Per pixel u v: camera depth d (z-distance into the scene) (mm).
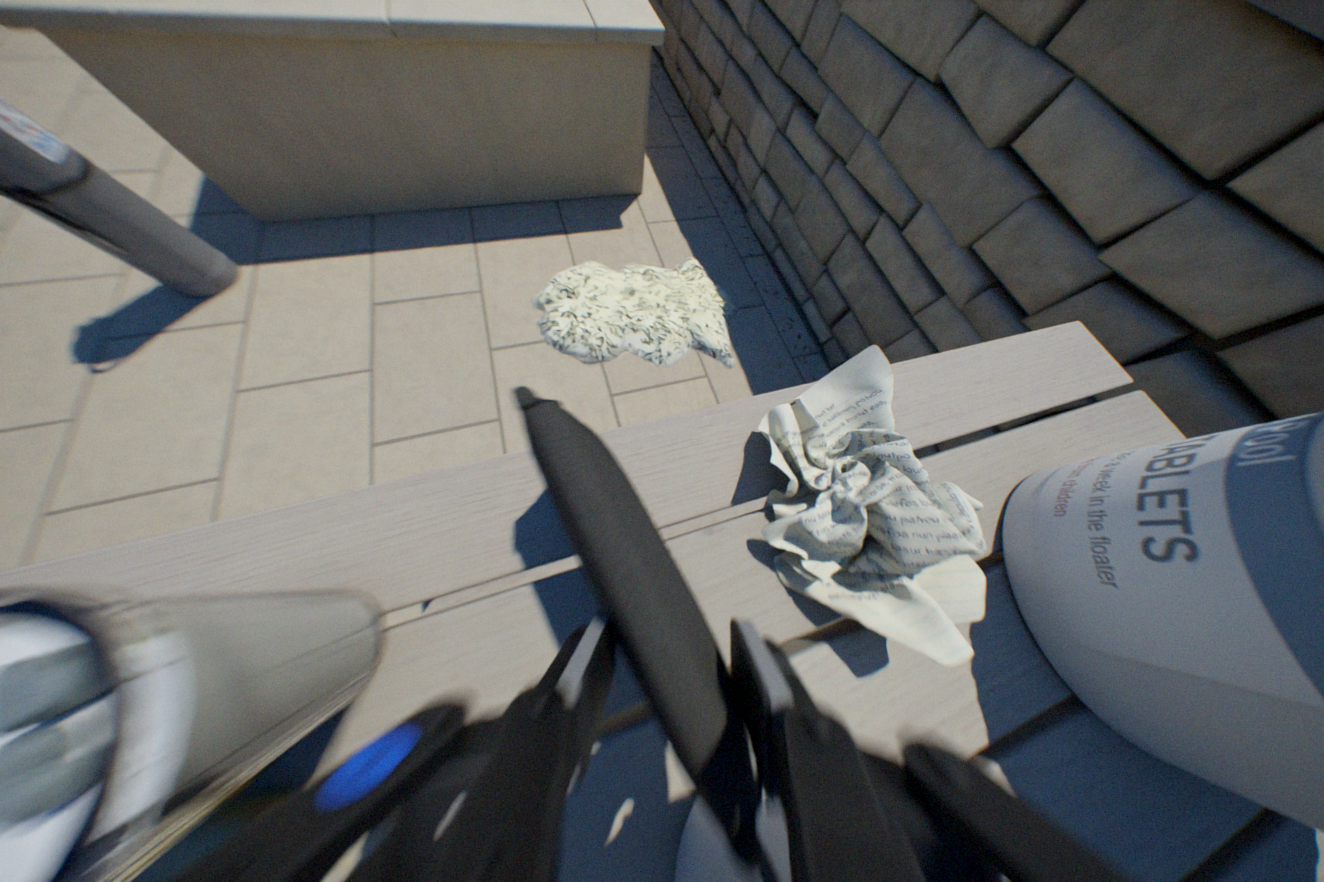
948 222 753
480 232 1272
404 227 1236
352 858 110
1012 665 173
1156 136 487
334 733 133
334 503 164
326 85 909
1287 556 109
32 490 792
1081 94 537
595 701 75
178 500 820
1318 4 360
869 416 199
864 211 940
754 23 1168
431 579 157
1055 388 252
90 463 828
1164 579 132
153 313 995
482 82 991
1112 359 272
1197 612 123
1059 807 152
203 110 888
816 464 196
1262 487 120
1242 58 414
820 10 926
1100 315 572
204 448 870
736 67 1335
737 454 200
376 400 974
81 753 67
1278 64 396
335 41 844
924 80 743
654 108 1746
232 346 985
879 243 916
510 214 1327
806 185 1118
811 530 154
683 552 175
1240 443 136
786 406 189
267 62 844
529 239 1288
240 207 1184
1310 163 390
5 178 692
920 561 140
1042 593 171
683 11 1582
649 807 135
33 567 141
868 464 170
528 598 159
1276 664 108
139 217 853
